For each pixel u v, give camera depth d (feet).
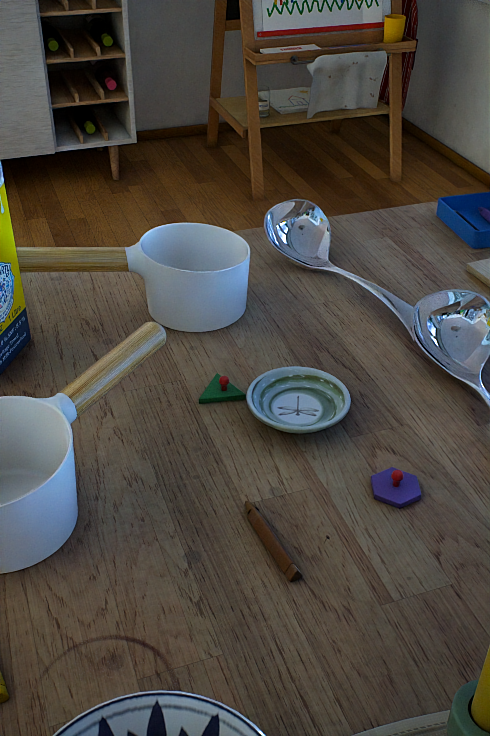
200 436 2.449
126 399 2.592
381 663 1.821
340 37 9.427
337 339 2.884
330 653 1.841
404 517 2.185
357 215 3.717
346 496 2.247
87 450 2.393
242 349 2.828
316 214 3.386
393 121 9.992
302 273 3.271
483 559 2.068
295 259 3.257
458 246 3.476
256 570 2.033
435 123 11.122
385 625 1.903
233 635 1.877
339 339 2.884
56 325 2.942
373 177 10.389
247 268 2.908
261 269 3.295
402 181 10.293
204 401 2.573
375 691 1.764
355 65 9.069
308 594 1.974
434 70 10.905
